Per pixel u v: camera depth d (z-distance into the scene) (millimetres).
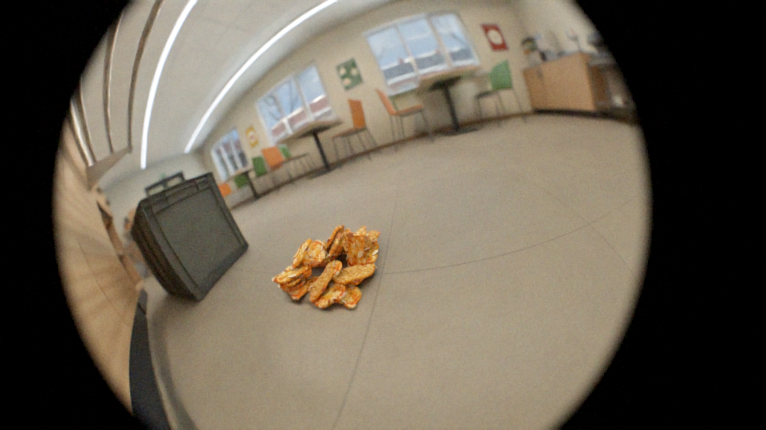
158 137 2291
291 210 1154
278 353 213
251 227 1174
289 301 336
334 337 226
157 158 2978
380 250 401
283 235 747
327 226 658
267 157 2692
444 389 104
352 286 314
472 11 1323
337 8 1714
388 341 193
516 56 1437
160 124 1999
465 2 1257
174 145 3228
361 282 326
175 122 2409
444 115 2481
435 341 166
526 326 109
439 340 164
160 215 359
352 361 179
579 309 60
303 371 176
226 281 509
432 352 154
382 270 336
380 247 412
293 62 2833
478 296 192
